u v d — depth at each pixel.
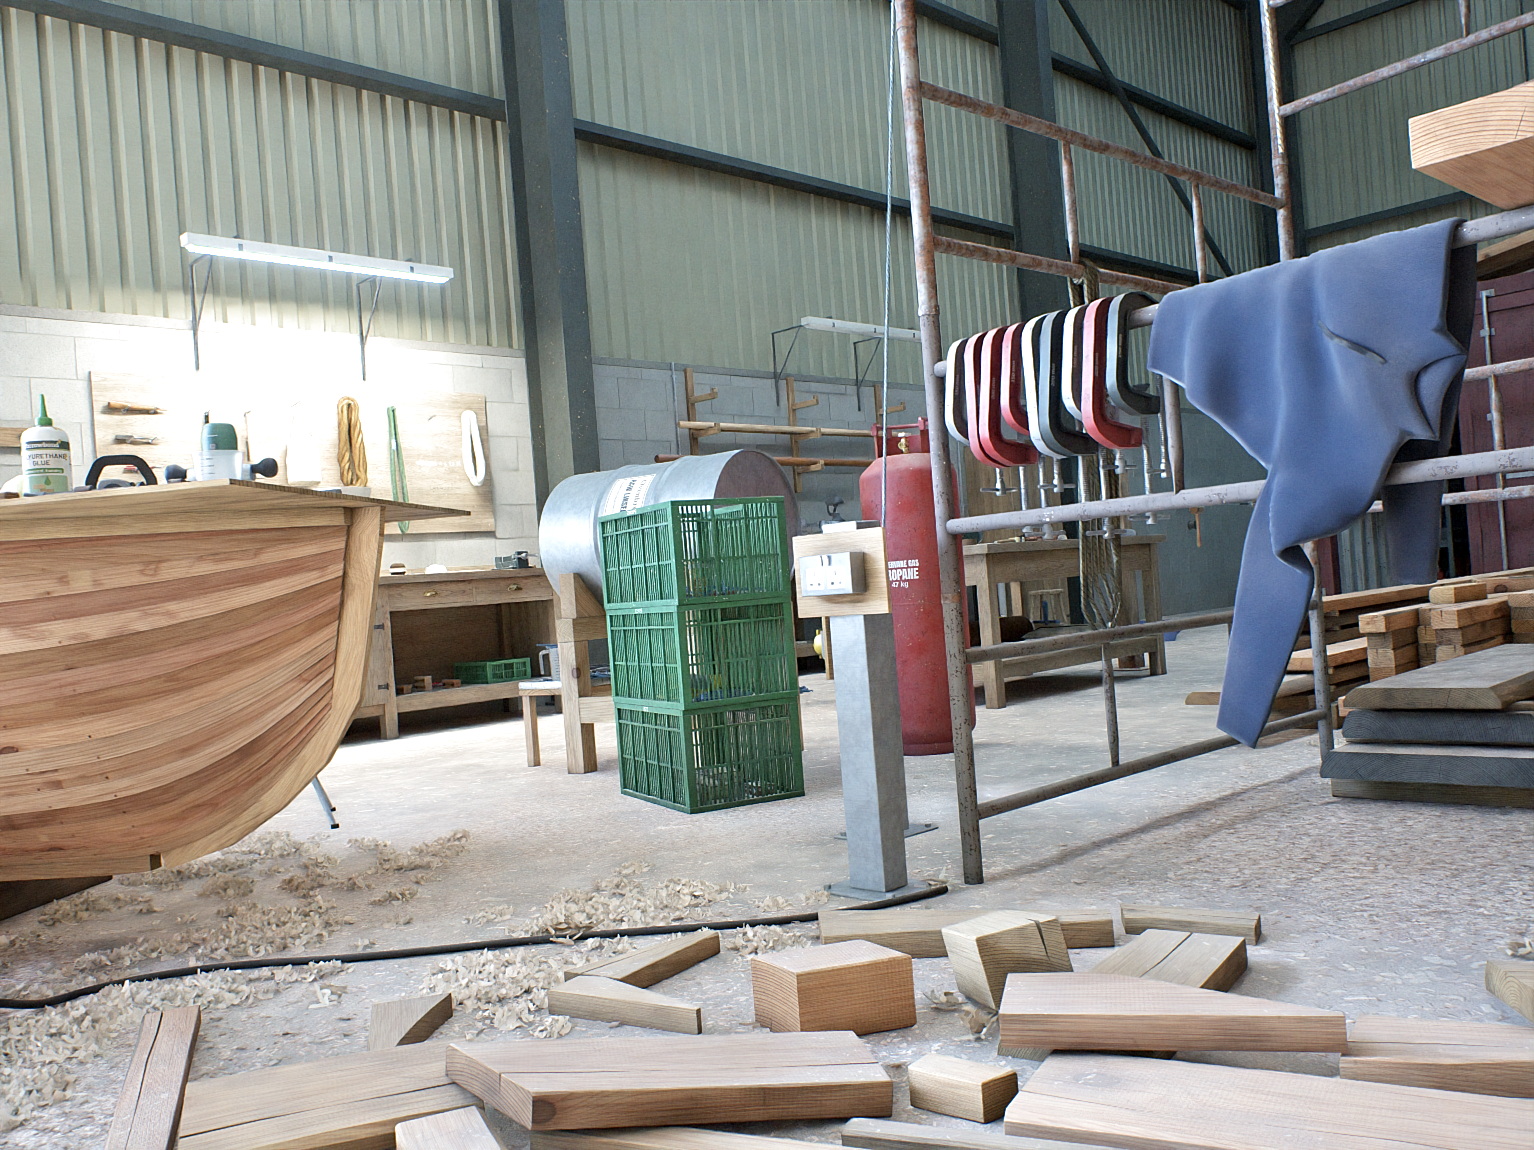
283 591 2.913
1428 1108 1.439
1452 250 1.956
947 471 2.802
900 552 4.829
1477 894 2.413
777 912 2.682
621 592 4.348
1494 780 3.070
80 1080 1.990
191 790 2.950
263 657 2.919
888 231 2.846
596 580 5.124
